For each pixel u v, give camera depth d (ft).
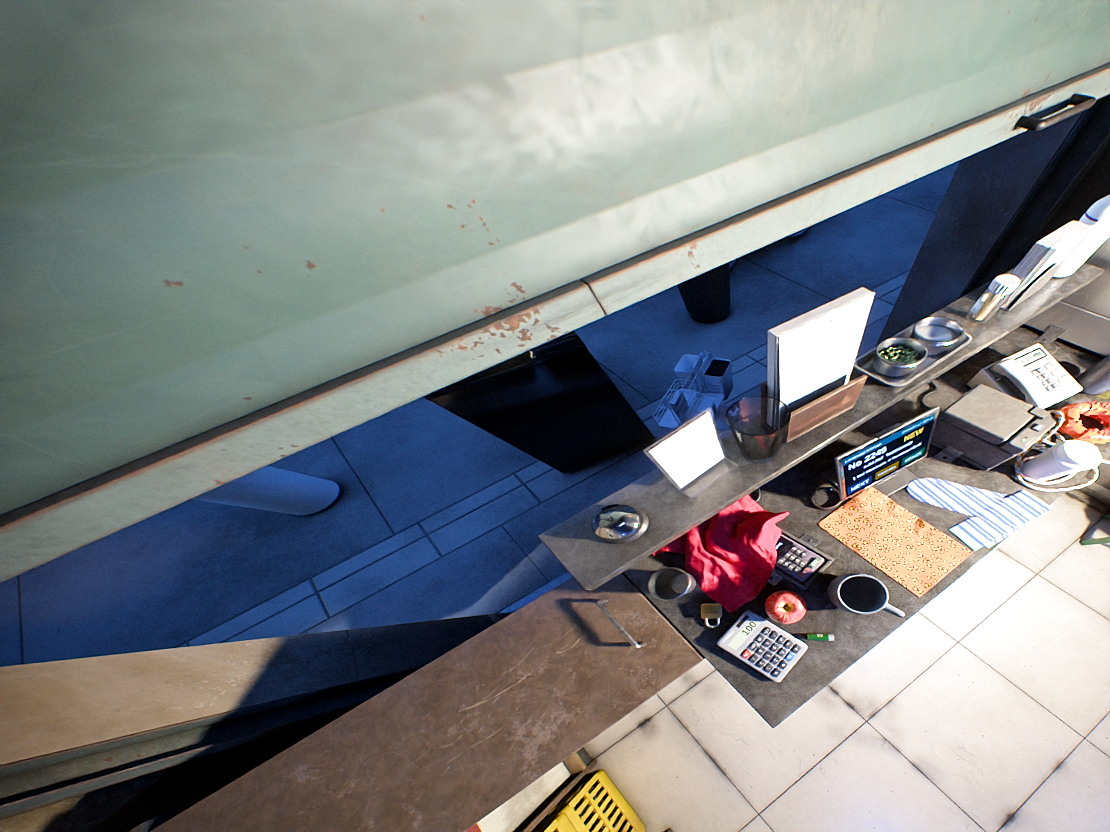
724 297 6.982
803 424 1.639
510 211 0.844
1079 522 5.100
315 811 1.678
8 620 5.278
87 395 0.710
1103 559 4.842
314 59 0.554
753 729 4.156
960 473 2.326
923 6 0.992
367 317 0.859
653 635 1.962
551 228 0.930
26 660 4.986
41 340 0.620
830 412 1.700
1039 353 2.515
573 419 4.701
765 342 7.178
